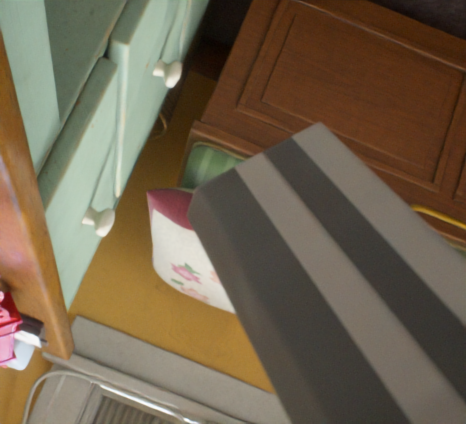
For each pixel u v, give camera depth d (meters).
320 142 0.066
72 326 1.359
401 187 1.096
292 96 1.110
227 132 1.065
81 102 0.605
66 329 0.907
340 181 0.061
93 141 0.648
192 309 1.421
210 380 1.369
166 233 1.074
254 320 0.053
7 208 0.443
